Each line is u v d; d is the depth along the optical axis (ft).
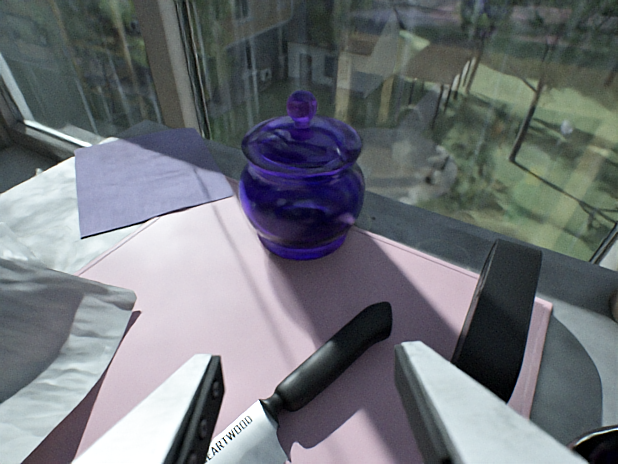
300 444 0.871
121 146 1.856
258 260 1.292
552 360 1.029
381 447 0.866
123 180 1.646
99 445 0.209
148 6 2.891
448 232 1.402
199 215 1.467
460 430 0.202
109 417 0.917
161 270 1.262
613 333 1.088
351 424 0.903
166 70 3.190
